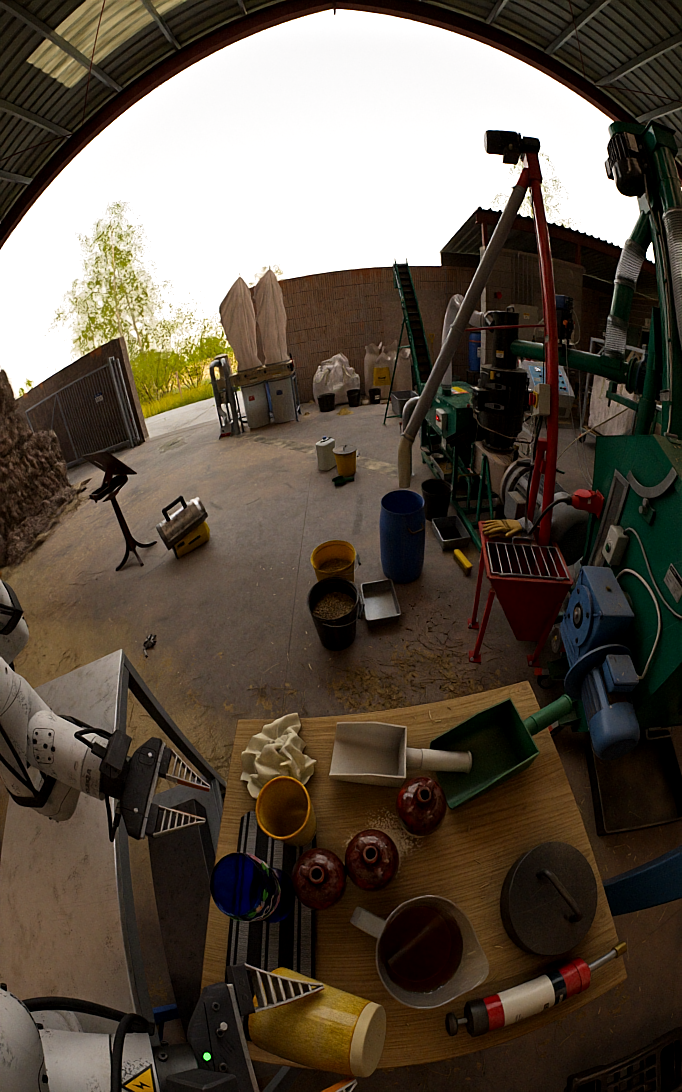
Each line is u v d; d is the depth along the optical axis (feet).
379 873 0.969
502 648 5.187
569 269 12.635
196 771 4.054
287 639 6.037
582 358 4.158
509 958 0.730
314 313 19.929
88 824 1.156
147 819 0.938
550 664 4.236
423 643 5.580
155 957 1.960
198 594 7.358
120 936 0.750
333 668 5.401
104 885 0.923
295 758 1.576
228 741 4.464
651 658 2.042
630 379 3.406
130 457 20.442
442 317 20.108
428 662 5.253
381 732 1.632
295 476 12.141
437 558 7.374
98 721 1.707
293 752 1.579
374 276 18.689
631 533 2.642
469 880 1.056
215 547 8.922
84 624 6.807
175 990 1.306
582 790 3.036
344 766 1.562
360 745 1.660
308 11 5.464
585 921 0.669
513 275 13.304
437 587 6.635
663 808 2.309
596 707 2.285
